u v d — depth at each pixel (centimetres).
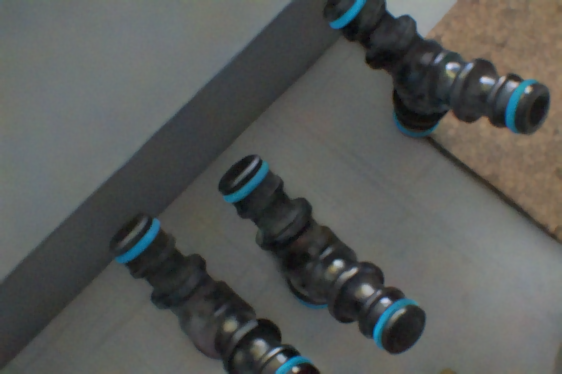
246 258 37.5
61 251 32.4
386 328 30.3
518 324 36.8
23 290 32.3
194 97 31.8
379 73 39.2
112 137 31.4
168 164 34.5
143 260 31.2
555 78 38.7
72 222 31.3
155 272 31.4
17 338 35.3
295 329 36.8
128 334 36.9
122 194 33.0
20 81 31.9
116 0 32.5
